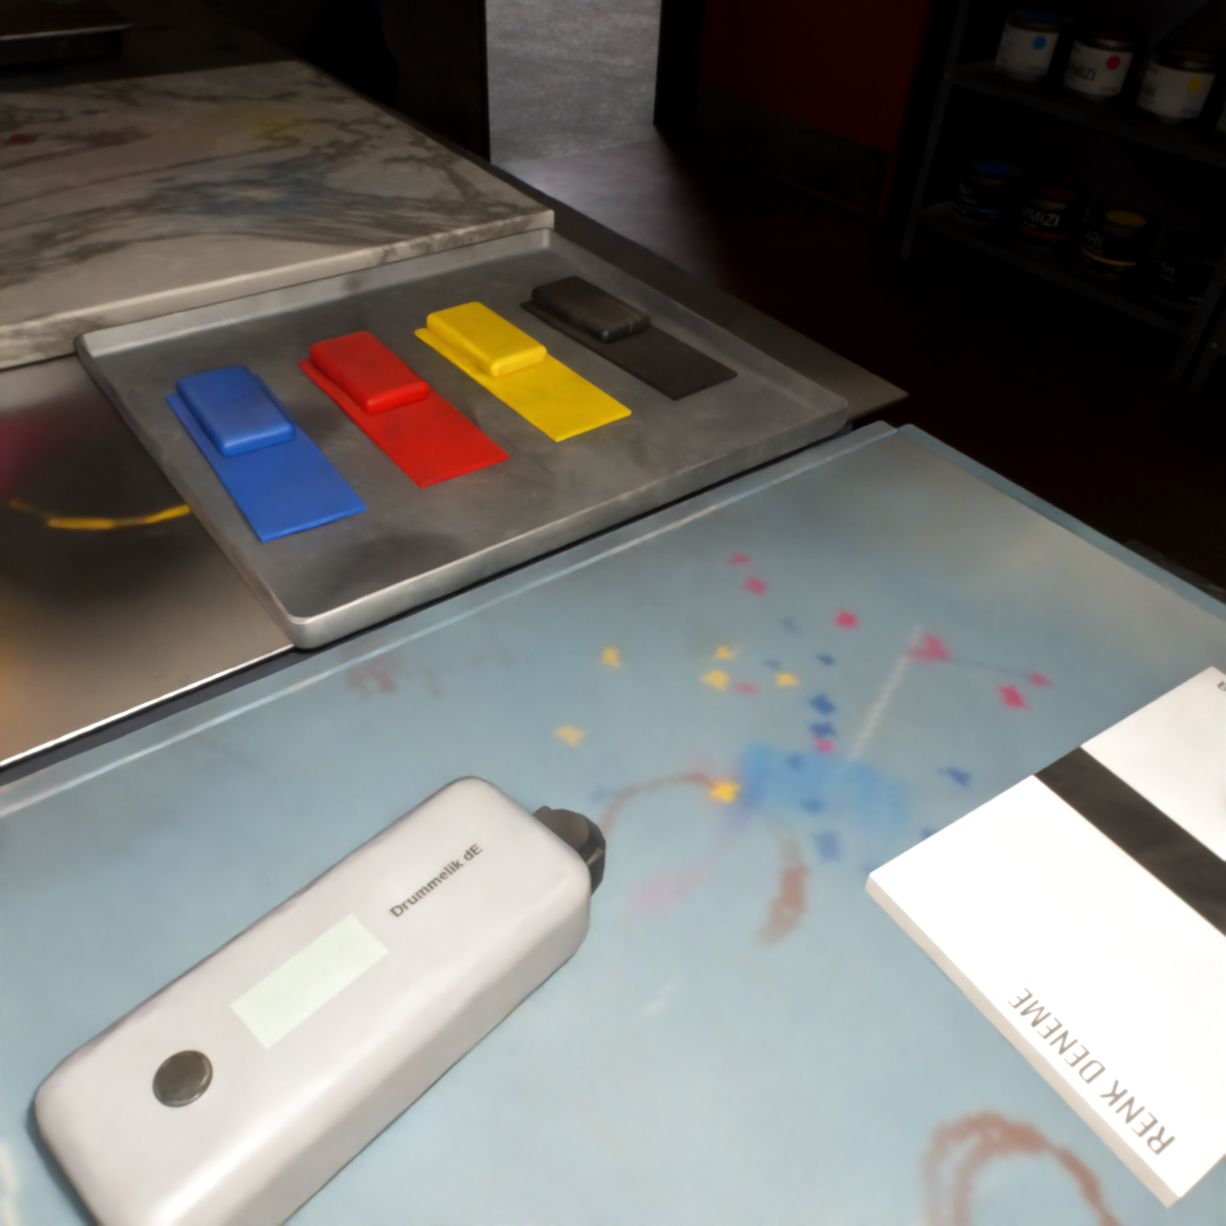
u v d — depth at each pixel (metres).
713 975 0.328
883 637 0.454
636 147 3.765
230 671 0.419
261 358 0.607
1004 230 2.934
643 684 0.425
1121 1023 0.313
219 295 0.637
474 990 0.281
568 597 0.463
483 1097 0.296
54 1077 0.252
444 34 3.027
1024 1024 0.311
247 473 0.511
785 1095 0.301
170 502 0.502
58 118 0.847
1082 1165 0.290
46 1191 0.272
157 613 0.442
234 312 0.635
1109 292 2.642
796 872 0.359
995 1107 0.301
